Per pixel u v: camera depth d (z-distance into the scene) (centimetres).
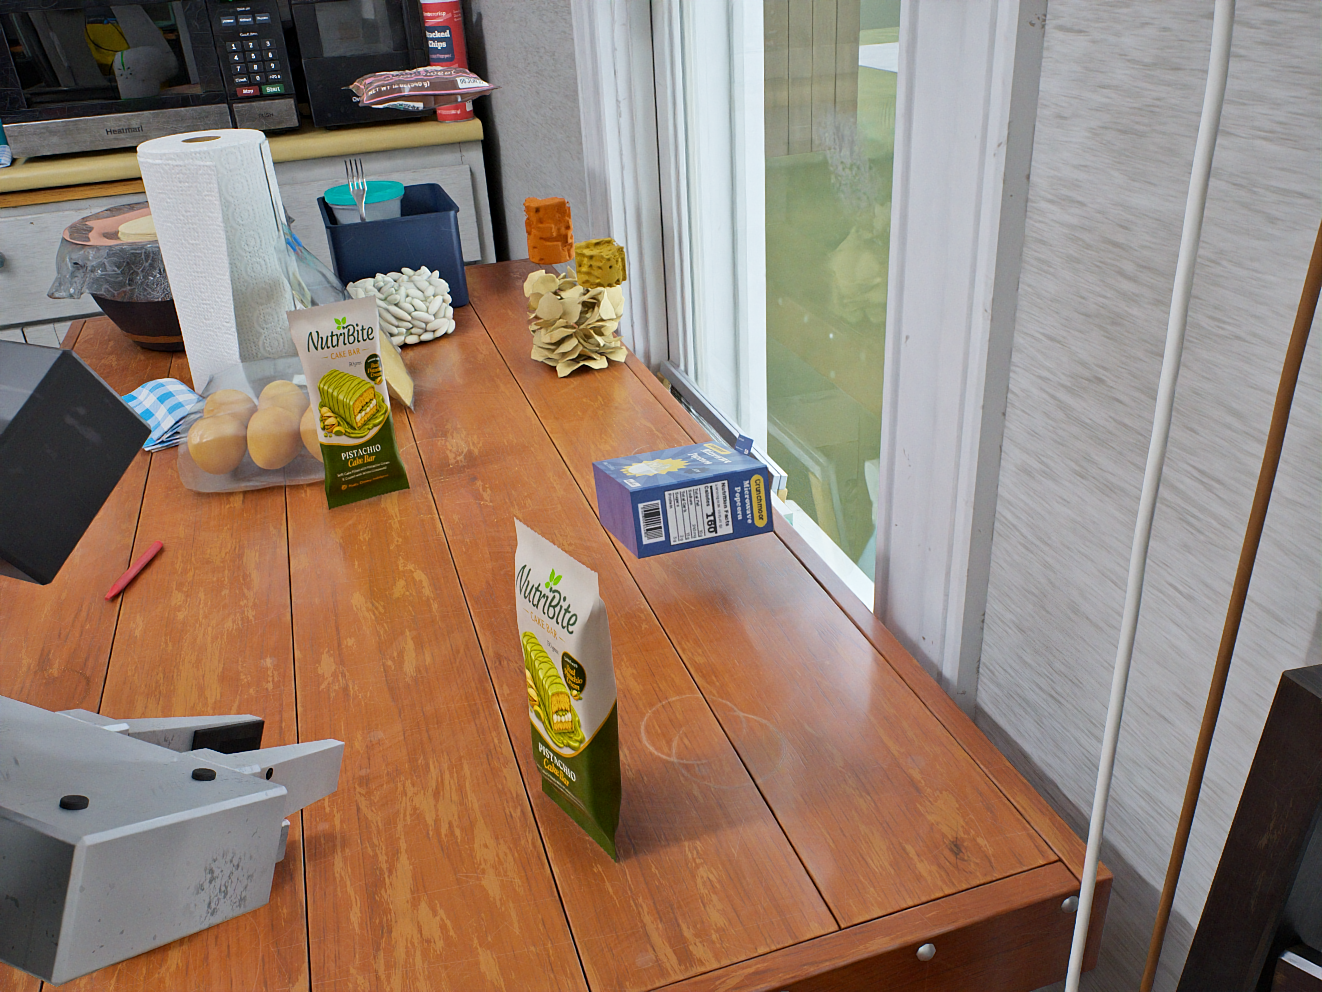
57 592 90.6
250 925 58.7
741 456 81.3
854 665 76.0
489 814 65.1
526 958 55.8
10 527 23.9
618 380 125.8
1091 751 68.9
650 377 126.1
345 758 70.2
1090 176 58.8
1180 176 52.8
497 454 109.9
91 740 30.7
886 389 81.0
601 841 61.9
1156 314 56.1
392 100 114.8
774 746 69.0
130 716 75.4
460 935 57.3
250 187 118.5
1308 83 45.2
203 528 99.3
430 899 59.6
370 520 98.8
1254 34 47.3
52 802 25.4
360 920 58.6
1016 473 70.9
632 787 66.5
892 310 77.9
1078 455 64.4
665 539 76.6
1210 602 56.4
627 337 155.3
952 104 67.3
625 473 80.4
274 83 210.1
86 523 25.7
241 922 58.9
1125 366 59.1
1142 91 54.1
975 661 79.8
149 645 83.0
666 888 59.4
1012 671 76.0
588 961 55.5
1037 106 61.9
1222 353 52.4
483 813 65.2
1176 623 59.1
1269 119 47.4
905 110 71.4
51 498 24.7
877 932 56.1
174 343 141.4
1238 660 55.3
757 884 59.3
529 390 124.5
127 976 56.2
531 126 194.9
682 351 152.3
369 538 95.8
